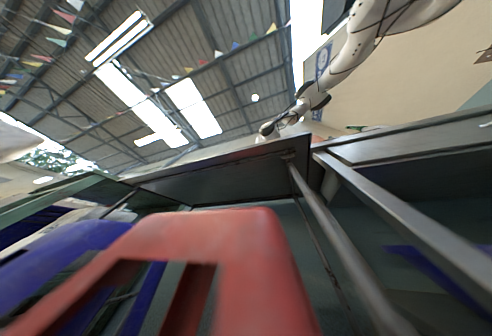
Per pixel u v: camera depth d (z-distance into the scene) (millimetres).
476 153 223
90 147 4662
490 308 102
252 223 117
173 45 2372
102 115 3643
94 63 1377
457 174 287
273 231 110
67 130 4157
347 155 300
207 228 125
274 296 67
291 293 71
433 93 568
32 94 3335
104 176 567
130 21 1114
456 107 518
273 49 2293
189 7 2019
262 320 60
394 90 715
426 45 539
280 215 628
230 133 3685
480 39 418
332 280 292
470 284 110
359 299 323
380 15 246
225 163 392
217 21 2118
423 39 541
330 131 1396
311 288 369
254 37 1278
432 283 309
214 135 3692
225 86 2800
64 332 261
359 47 319
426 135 272
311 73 1497
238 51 2322
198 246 107
